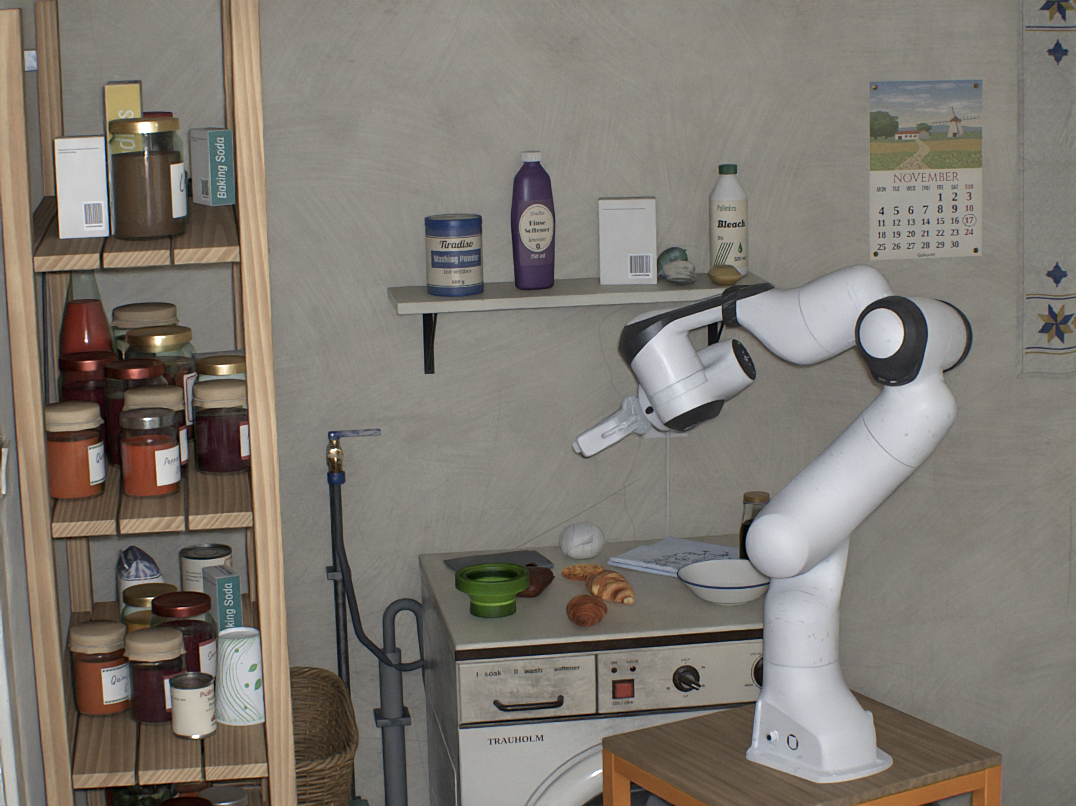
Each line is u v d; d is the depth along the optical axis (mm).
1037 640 4312
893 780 3114
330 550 4058
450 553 3991
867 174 4076
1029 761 4362
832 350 3149
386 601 4093
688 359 3280
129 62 3832
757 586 3579
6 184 2466
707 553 3916
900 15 4027
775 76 4014
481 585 3562
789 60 4012
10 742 2312
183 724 2729
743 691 3552
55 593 2567
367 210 3948
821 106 4037
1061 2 4060
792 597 3191
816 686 3182
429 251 3854
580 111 3972
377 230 3957
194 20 3836
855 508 3103
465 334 4019
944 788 3154
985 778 3192
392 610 4041
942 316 3053
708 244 4055
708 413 3290
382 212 3953
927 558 4242
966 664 4298
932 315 3033
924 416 3038
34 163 3280
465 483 4072
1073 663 4335
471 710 3488
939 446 4201
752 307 3186
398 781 4095
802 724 3156
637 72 3974
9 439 2454
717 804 3065
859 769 3136
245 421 2764
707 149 4021
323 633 4086
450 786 3665
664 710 3537
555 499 4104
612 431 3371
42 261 2490
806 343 3142
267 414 2563
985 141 4098
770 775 3151
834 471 3100
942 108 4070
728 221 3962
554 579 3809
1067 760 4375
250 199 2512
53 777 2607
